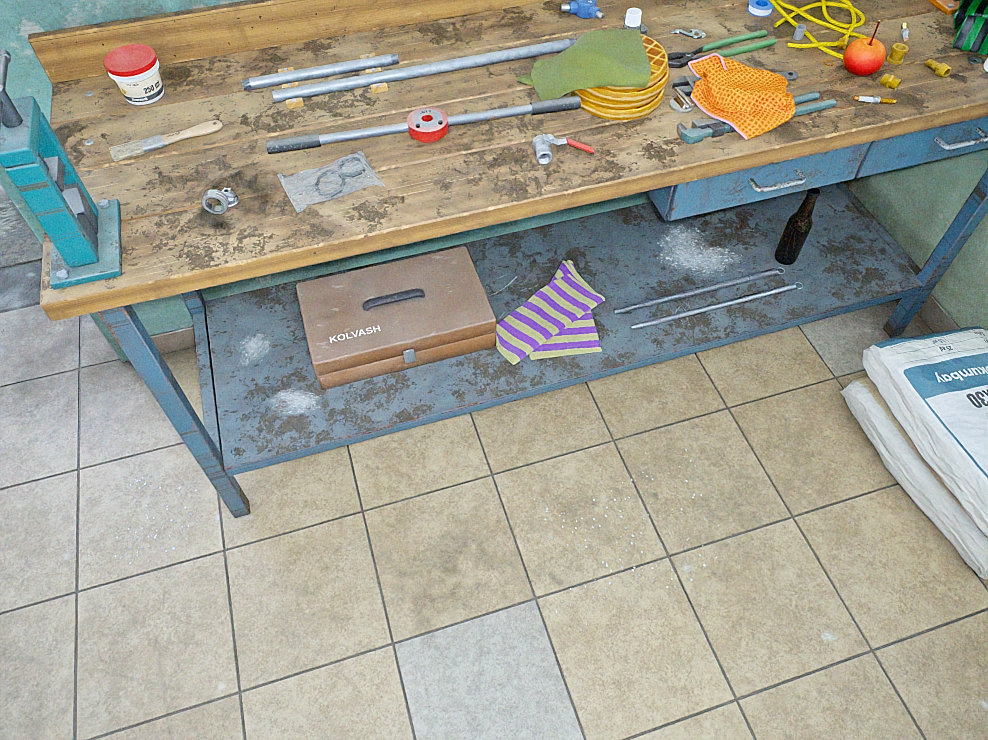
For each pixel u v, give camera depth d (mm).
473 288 1826
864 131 1360
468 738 1533
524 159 1298
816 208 2151
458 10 1565
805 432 1965
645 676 1605
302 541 1785
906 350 1817
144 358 1304
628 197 2207
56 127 1350
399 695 1582
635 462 1912
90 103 1393
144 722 1552
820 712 1562
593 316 1911
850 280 1985
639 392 2039
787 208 2151
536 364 1821
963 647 1641
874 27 1550
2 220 2425
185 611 1686
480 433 1962
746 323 1898
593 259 2030
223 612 1685
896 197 2181
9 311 2209
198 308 1909
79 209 1129
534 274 1997
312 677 1603
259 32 1475
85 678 1601
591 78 1309
